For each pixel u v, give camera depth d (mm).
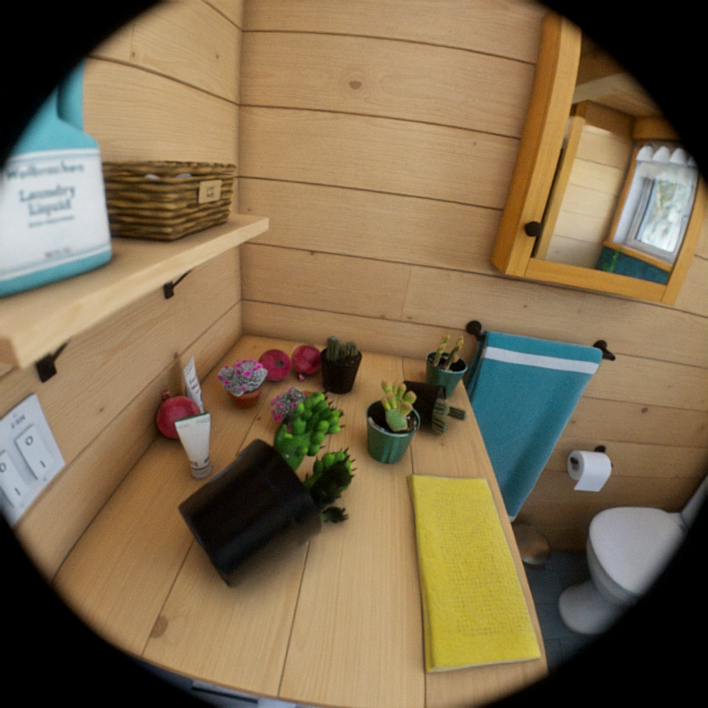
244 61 701
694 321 865
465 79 682
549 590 1233
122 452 520
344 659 347
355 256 891
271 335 1020
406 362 979
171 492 519
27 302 199
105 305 235
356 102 726
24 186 187
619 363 953
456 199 801
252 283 949
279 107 746
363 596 417
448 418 771
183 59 499
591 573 992
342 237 869
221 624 363
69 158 212
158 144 495
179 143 550
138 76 410
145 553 424
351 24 652
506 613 396
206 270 738
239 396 693
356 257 891
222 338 881
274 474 403
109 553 412
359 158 781
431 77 688
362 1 627
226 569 349
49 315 187
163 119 492
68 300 208
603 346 915
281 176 814
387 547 483
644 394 993
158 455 581
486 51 650
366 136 757
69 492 404
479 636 369
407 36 654
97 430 457
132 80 401
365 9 634
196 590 394
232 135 745
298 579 428
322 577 434
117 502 485
